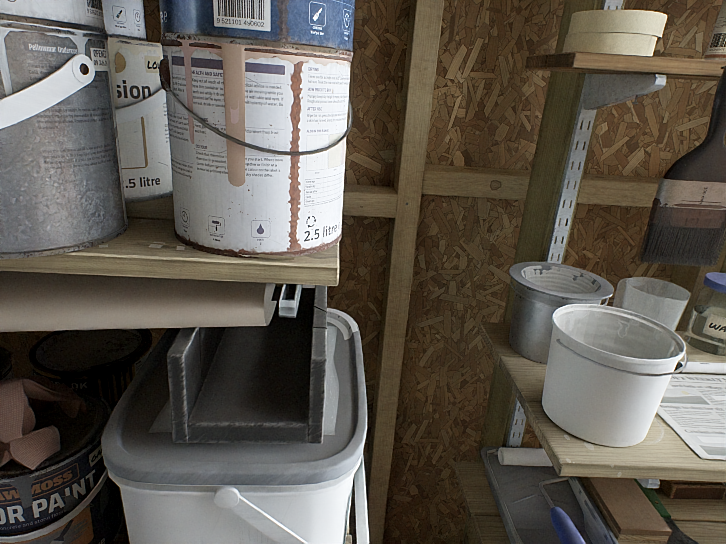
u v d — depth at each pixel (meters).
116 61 0.516
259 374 0.540
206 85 0.387
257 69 0.379
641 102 1.017
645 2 0.953
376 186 1.042
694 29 0.974
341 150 0.455
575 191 0.865
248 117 0.391
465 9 0.941
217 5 0.364
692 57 0.992
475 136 1.025
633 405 0.608
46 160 0.385
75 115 0.394
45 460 0.557
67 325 0.446
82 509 0.582
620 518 0.874
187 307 0.448
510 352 0.841
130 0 0.535
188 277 0.426
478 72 0.981
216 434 0.466
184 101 0.401
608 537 0.853
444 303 1.157
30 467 0.505
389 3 0.931
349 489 0.521
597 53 0.628
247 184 0.409
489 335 0.892
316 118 0.413
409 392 1.240
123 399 0.529
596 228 1.109
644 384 0.597
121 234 0.464
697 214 0.667
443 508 1.379
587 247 1.124
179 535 0.485
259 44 0.372
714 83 1.012
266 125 0.395
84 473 0.574
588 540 0.897
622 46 0.645
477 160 1.042
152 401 0.542
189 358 0.456
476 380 1.236
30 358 0.722
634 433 0.630
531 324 0.801
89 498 0.581
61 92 0.376
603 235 1.116
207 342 0.528
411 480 1.339
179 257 0.421
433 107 1.000
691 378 0.801
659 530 0.858
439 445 1.302
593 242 1.120
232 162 0.403
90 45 0.397
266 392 0.511
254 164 0.404
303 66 0.391
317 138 0.419
